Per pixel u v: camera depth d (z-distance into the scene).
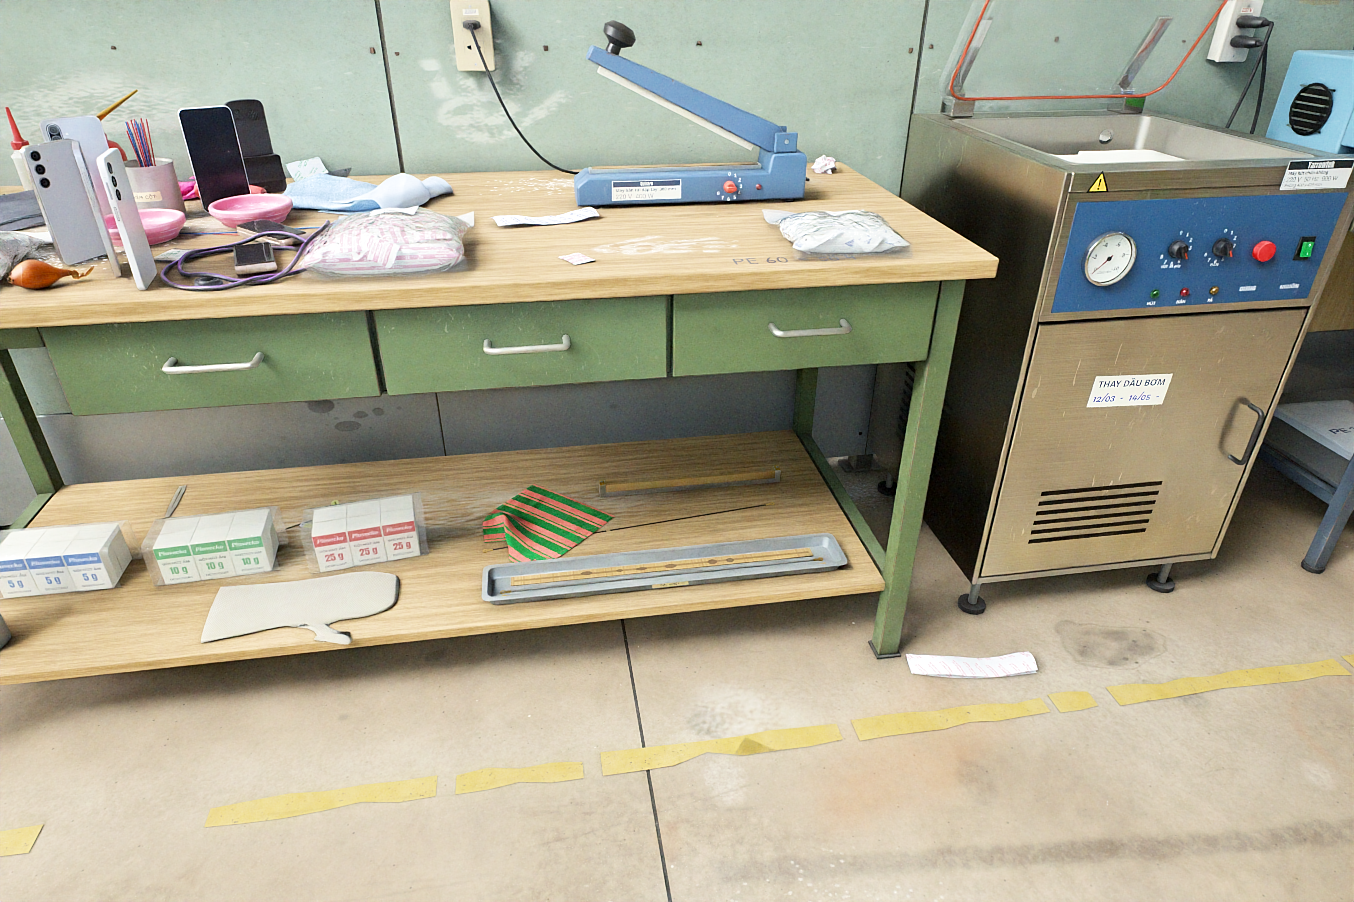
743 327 1.250
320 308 1.112
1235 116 1.941
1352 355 2.347
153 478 1.890
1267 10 1.833
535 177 1.683
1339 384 2.391
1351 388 2.267
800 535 1.680
